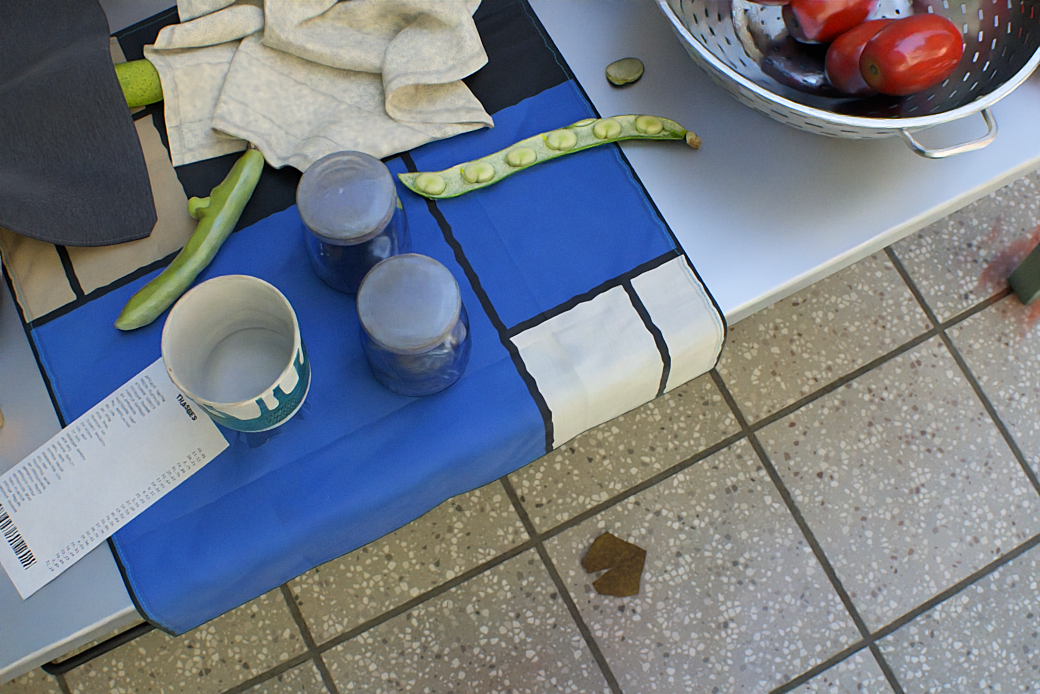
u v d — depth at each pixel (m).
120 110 0.854
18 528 0.775
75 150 0.854
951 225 1.685
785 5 0.846
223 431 0.797
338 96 0.875
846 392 1.605
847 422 1.591
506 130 0.868
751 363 1.619
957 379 1.611
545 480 1.568
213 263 0.836
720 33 0.864
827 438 1.584
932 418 1.593
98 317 0.823
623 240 0.840
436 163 0.860
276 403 0.730
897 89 0.785
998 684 1.478
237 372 0.796
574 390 0.806
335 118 0.865
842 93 0.860
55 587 0.763
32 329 0.820
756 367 1.617
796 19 0.841
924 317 1.640
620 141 0.866
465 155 0.862
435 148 0.864
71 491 0.783
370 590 1.522
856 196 0.853
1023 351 1.624
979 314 1.641
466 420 0.798
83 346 0.816
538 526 1.548
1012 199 1.699
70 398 0.804
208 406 0.700
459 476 0.817
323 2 0.881
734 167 0.860
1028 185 1.706
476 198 0.851
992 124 0.744
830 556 1.534
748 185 0.855
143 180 0.850
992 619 1.505
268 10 0.865
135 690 1.480
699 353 0.837
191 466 0.788
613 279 0.831
